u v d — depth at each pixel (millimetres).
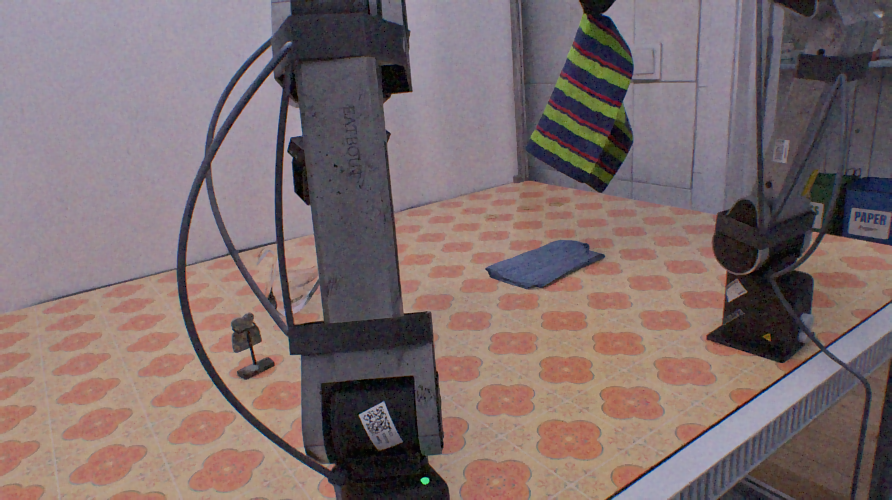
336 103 384
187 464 592
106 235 1107
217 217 434
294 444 608
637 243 1086
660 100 1463
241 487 553
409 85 448
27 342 907
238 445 614
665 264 979
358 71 382
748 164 1396
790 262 689
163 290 1071
